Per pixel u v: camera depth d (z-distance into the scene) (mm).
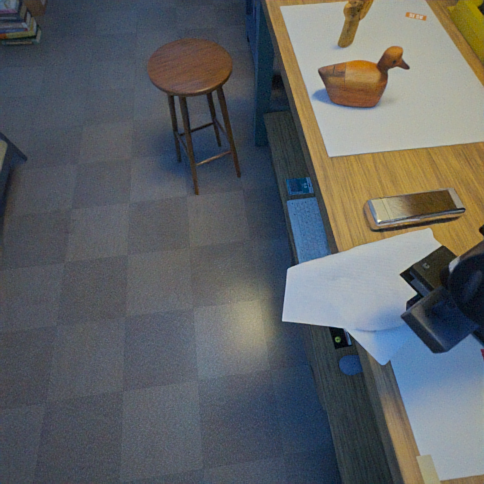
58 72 1966
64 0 2315
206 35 2148
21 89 1894
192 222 1492
